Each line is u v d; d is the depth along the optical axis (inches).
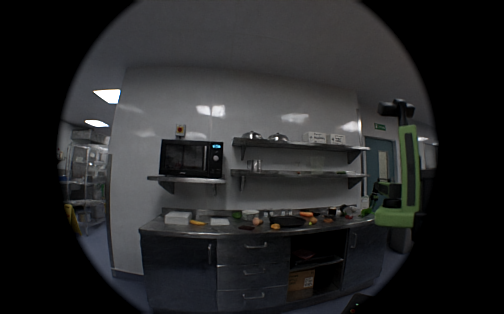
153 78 71.01
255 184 72.72
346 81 79.94
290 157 76.75
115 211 61.39
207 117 72.93
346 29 46.29
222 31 52.97
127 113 67.25
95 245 80.55
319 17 43.64
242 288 45.99
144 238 43.43
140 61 66.20
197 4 40.58
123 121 66.55
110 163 63.36
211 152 53.89
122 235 60.54
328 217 64.68
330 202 77.41
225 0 39.80
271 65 73.31
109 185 62.16
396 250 82.30
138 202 63.81
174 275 43.33
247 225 55.62
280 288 47.76
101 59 58.77
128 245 60.41
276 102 79.04
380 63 59.80
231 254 47.01
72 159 155.44
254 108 76.87
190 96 72.83
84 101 99.15
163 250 43.93
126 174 64.29
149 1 36.33
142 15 41.19
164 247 44.12
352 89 87.07
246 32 53.59
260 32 53.35
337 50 58.10
